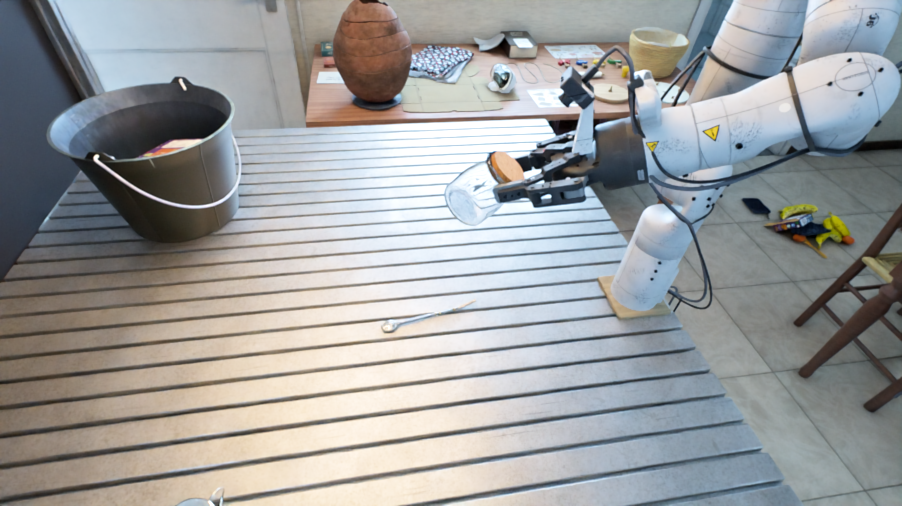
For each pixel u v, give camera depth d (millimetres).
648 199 2699
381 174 1224
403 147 1332
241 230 1035
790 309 2121
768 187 2854
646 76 471
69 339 807
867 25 418
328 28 2149
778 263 2347
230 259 967
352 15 1516
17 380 753
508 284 955
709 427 760
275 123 2259
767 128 429
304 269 957
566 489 666
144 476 654
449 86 1904
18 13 1000
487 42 2283
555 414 750
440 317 883
